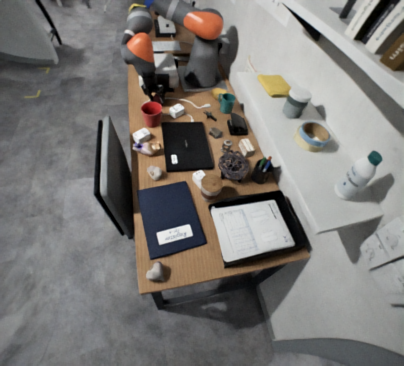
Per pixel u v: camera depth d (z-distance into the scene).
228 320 1.402
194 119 1.330
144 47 1.048
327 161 0.674
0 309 1.264
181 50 1.706
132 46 1.038
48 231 1.541
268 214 1.004
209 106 1.406
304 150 0.687
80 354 1.176
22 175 1.758
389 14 0.343
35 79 2.515
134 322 1.313
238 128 1.316
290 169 0.634
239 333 1.361
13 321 1.237
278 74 0.933
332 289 0.822
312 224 0.553
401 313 0.547
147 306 1.384
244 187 1.099
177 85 1.434
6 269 1.362
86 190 1.784
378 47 0.353
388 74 0.320
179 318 1.371
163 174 1.075
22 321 1.236
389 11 0.353
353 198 0.607
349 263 0.736
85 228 1.609
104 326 1.265
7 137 1.961
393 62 0.326
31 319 1.240
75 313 1.275
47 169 1.834
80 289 1.365
